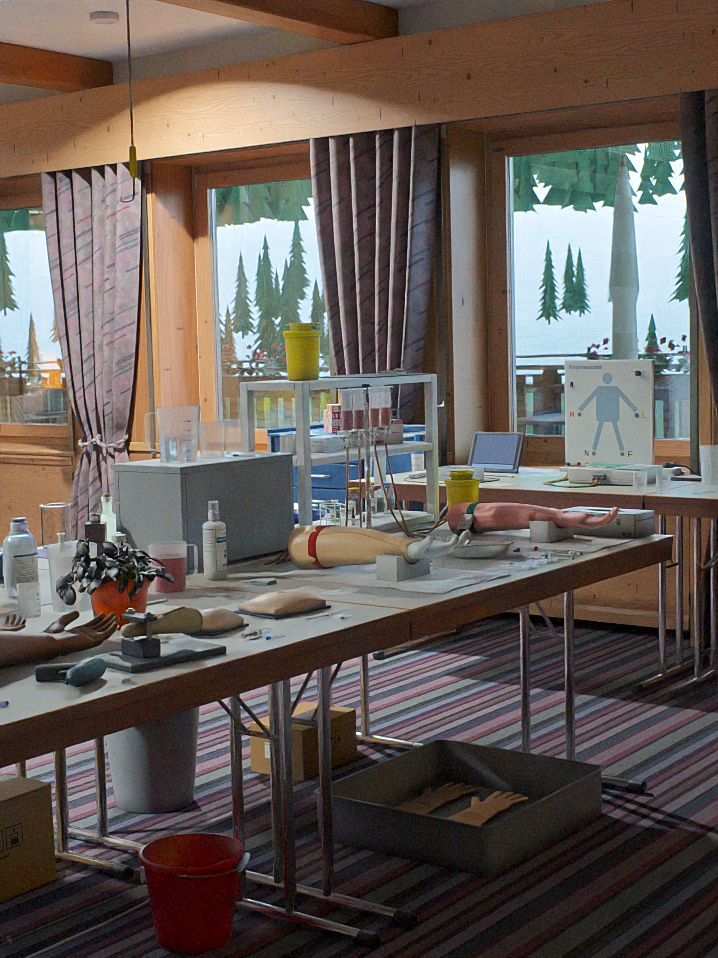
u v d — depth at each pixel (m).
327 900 3.465
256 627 3.024
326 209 6.957
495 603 3.462
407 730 5.012
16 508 8.683
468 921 3.370
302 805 4.236
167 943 3.234
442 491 5.769
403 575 3.549
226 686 2.717
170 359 7.955
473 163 6.865
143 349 7.954
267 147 7.325
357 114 6.755
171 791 4.198
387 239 6.802
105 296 7.828
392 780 4.223
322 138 6.942
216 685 2.695
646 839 3.882
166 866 3.181
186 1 5.825
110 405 7.936
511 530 4.392
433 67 6.491
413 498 5.857
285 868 3.349
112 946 3.277
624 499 5.307
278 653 2.829
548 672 5.813
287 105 6.989
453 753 4.389
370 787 4.139
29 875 3.620
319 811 3.934
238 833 3.430
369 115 6.716
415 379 4.503
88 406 8.013
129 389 7.928
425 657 6.138
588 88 6.059
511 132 6.848
